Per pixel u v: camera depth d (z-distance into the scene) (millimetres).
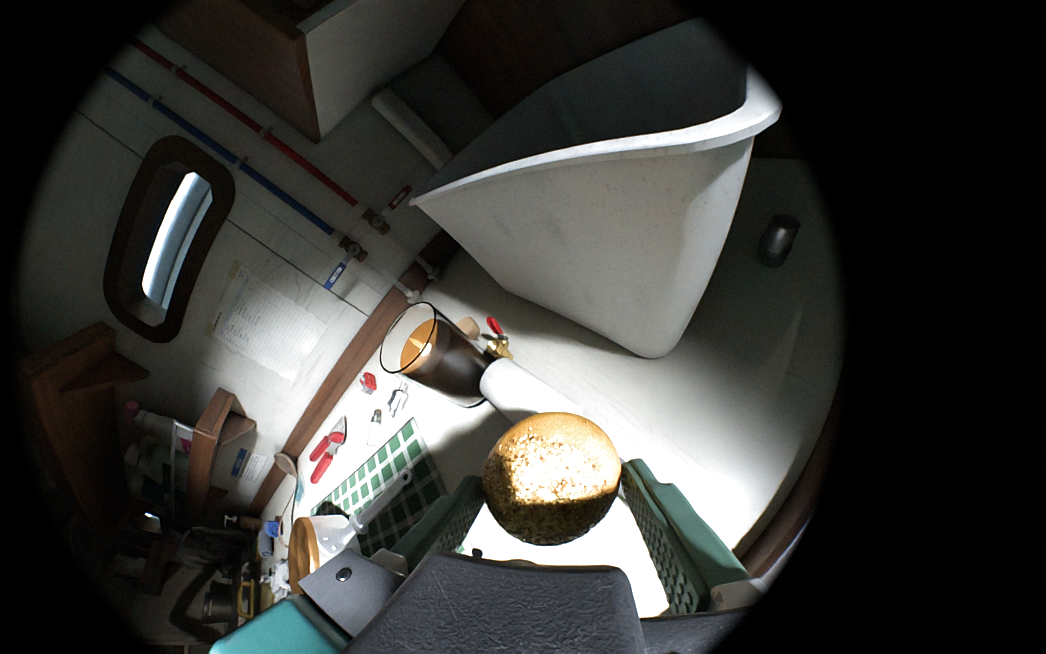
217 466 491
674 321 86
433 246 484
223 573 570
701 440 80
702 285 59
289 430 557
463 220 191
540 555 120
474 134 394
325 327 479
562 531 60
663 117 119
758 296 68
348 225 403
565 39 128
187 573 625
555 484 68
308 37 77
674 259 56
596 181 60
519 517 71
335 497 355
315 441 559
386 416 381
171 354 320
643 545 74
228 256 319
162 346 302
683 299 70
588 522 57
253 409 480
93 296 167
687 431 91
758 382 58
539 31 135
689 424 92
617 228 71
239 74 133
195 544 605
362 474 338
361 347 526
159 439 305
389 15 100
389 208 362
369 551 230
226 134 209
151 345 285
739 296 83
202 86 126
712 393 86
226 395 411
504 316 305
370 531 253
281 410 519
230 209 281
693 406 95
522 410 171
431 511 79
